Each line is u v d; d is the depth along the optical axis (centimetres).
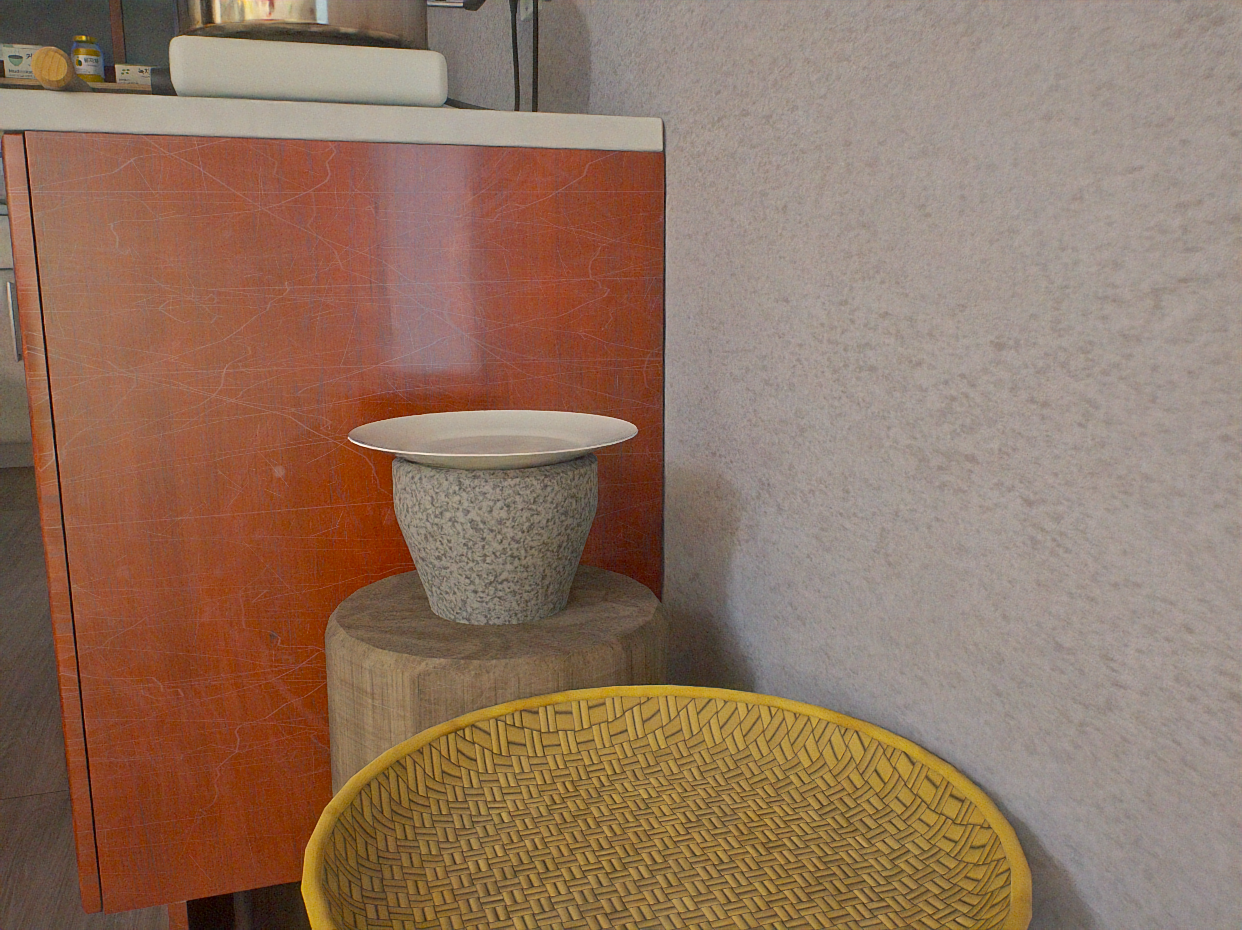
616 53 107.4
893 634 65.8
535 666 69.0
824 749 65.5
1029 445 53.1
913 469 62.7
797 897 53.4
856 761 63.9
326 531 92.2
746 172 81.2
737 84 81.7
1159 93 44.3
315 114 86.1
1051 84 50.1
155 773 91.2
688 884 54.5
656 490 101.6
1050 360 51.3
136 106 81.9
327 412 90.5
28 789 138.8
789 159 74.7
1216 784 43.7
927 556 61.9
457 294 92.3
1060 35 49.4
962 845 55.1
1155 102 44.5
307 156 86.4
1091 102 47.8
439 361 92.8
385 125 87.9
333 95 91.6
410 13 96.2
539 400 96.3
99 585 87.1
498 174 91.6
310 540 91.9
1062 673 51.9
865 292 66.5
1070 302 49.8
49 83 77.6
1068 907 52.5
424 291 91.3
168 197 83.7
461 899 53.3
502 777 64.6
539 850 57.7
